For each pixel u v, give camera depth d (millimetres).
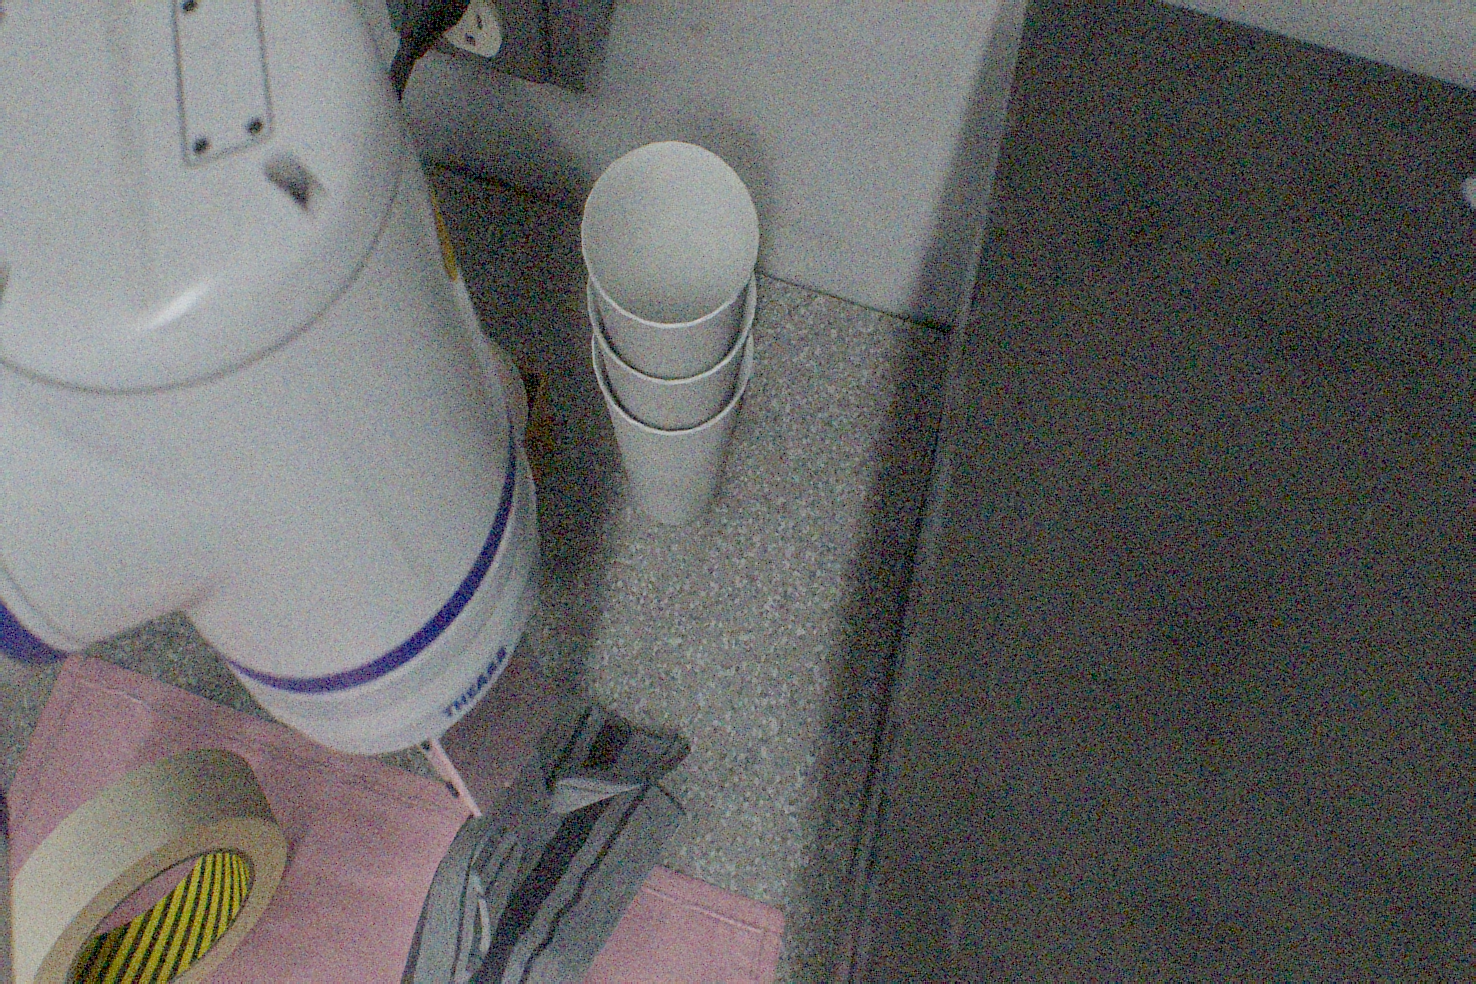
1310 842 362
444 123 802
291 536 310
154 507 292
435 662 371
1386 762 372
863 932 349
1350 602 391
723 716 682
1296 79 472
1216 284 435
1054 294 432
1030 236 441
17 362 264
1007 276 434
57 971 536
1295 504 403
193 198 265
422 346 314
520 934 607
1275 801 366
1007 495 401
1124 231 443
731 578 714
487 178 825
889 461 746
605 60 725
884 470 744
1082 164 454
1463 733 376
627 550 718
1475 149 462
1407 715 378
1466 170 458
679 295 675
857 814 624
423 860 647
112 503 289
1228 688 379
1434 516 403
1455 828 365
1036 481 404
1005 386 417
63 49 286
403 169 299
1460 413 418
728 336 613
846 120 702
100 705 674
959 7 633
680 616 704
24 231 266
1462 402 420
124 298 258
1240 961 349
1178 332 427
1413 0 564
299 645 343
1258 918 353
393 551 333
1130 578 392
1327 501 404
